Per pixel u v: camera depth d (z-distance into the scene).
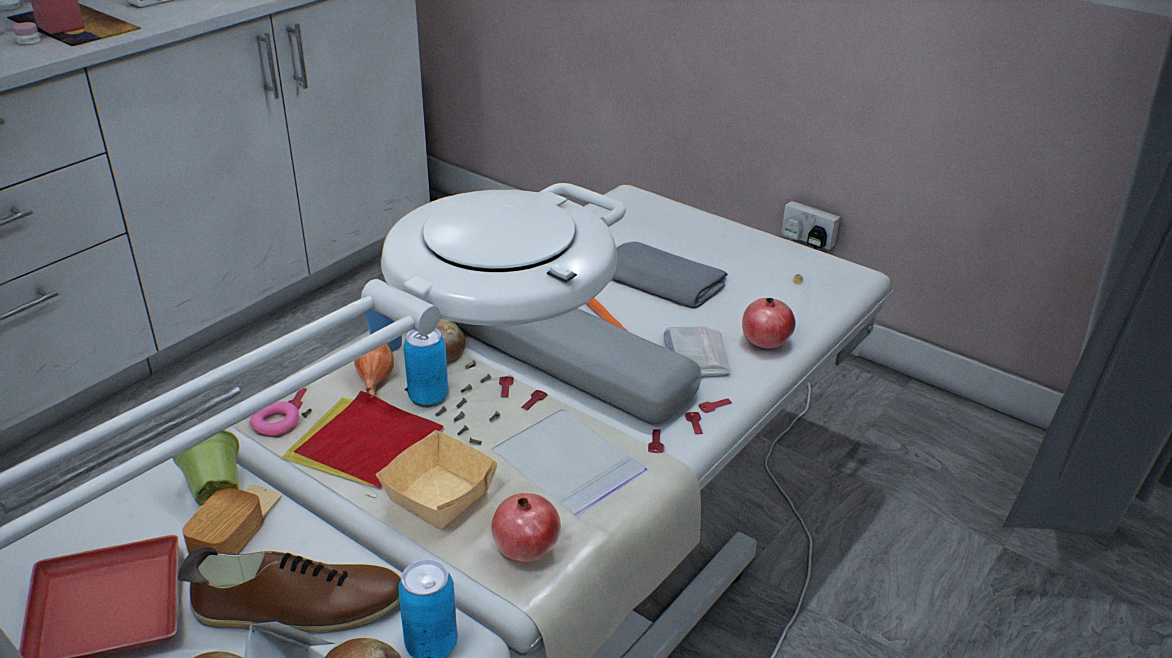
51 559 1.380
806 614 2.161
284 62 2.708
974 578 2.252
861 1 2.494
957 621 2.153
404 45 3.024
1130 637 2.127
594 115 3.158
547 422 1.682
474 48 3.343
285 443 1.628
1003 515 2.415
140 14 2.483
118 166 2.437
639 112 3.048
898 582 2.239
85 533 1.462
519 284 0.879
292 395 1.728
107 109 2.365
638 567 1.517
